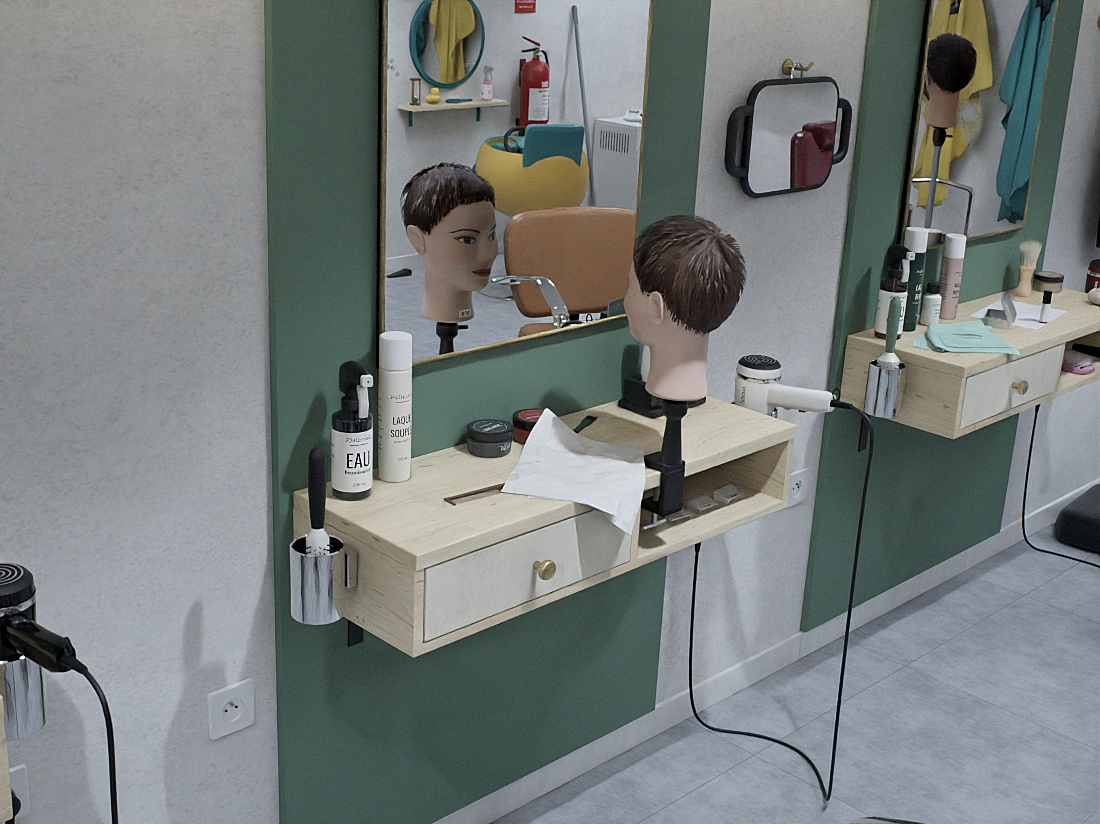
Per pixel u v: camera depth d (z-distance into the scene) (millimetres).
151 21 1839
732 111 2733
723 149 2744
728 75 2696
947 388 3041
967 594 3843
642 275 2210
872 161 3087
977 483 3873
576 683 2828
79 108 1801
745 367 2687
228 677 2220
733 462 2700
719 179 2760
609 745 2979
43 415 1879
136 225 1902
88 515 1967
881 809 2869
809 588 3388
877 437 3418
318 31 2001
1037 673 3439
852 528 3449
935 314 3300
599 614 2822
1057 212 3832
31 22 1728
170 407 2015
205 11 1890
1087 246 4023
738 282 2180
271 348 2104
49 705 2002
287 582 2228
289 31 1967
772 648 3349
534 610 2675
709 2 2572
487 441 2347
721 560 3116
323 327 2146
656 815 2817
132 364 1954
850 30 2937
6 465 1860
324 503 2027
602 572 2306
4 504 1872
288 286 2081
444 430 2384
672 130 2593
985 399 3111
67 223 1831
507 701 2690
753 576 3226
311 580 2027
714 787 2919
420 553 1995
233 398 2088
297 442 2169
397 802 2545
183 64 1888
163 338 1978
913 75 3114
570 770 2905
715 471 2737
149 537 2048
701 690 3176
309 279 2104
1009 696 3327
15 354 1828
